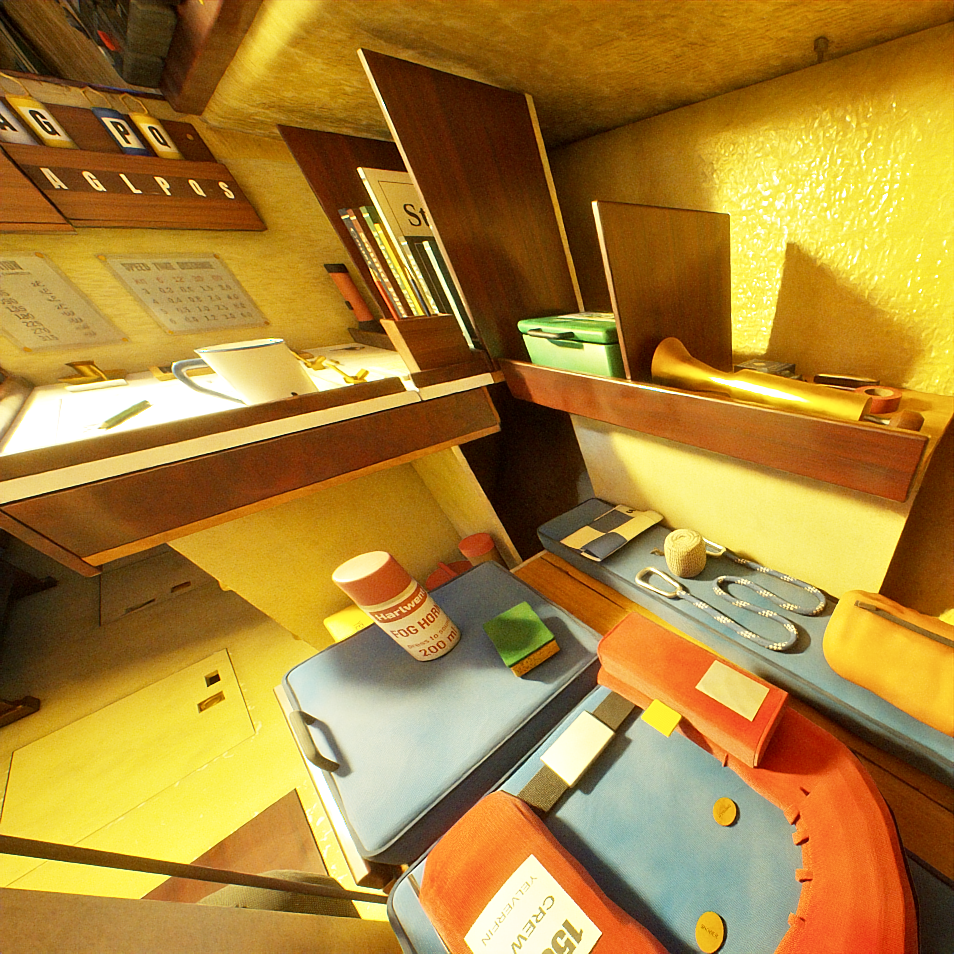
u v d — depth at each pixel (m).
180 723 0.976
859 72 0.438
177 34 0.503
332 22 0.406
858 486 0.370
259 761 0.893
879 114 0.444
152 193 0.672
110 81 0.819
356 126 0.688
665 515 0.778
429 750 0.433
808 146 0.502
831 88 0.460
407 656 0.535
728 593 0.618
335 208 0.696
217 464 0.441
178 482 0.423
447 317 0.579
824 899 0.282
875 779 0.455
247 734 0.947
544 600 0.630
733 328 0.701
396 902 0.330
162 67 0.580
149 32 0.497
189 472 0.426
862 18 0.377
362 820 0.378
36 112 0.582
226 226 0.744
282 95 0.575
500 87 0.535
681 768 0.405
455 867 0.300
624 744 0.431
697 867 0.341
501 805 0.340
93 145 0.640
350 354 0.838
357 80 0.526
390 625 0.468
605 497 0.889
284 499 0.496
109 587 1.426
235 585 0.725
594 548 0.684
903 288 0.512
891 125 0.443
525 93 0.549
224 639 1.200
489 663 0.523
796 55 0.441
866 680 0.435
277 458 0.478
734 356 0.722
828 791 0.334
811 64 0.459
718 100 0.543
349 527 0.836
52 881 0.726
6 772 0.892
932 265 0.481
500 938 0.266
